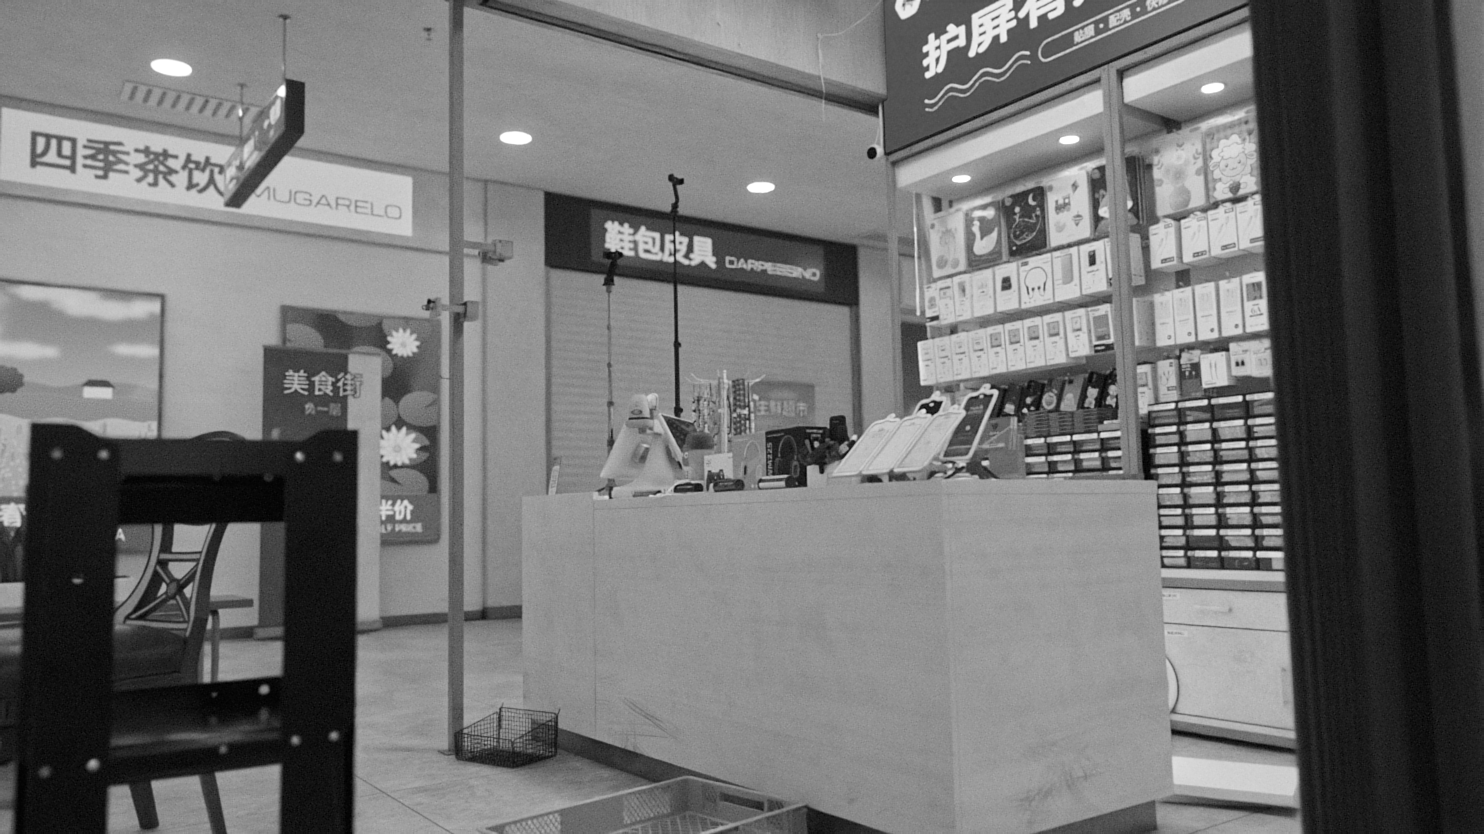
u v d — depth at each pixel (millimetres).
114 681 2295
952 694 2117
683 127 7613
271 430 7364
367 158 8115
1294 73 1357
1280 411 1379
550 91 6932
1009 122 4204
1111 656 2415
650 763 3049
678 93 7008
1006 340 4301
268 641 7155
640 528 3102
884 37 4745
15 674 2108
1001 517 2244
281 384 7428
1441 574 1224
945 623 2130
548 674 3549
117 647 2317
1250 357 3549
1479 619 1227
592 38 4070
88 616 1215
